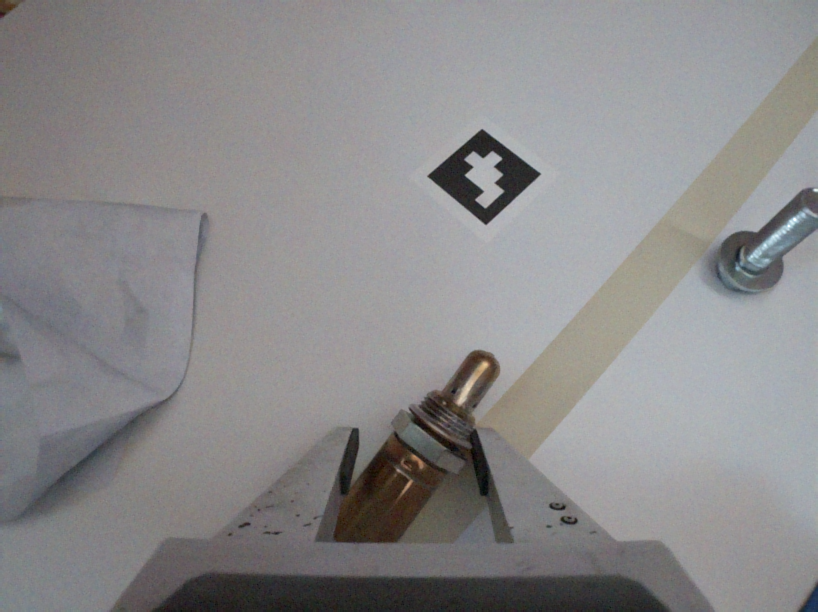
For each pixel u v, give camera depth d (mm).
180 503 183
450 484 179
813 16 239
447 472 163
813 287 194
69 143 240
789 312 192
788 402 181
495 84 234
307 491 130
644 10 245
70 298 200
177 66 251
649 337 192
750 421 180
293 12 258
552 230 209
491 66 238
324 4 258
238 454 187
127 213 203
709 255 201
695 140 219
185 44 255
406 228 213
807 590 161
